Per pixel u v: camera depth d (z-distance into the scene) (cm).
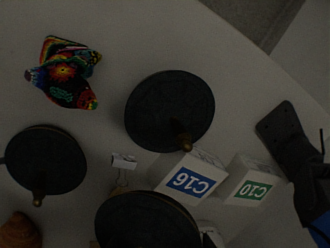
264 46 124.2
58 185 28.0
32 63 25.1
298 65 100.4
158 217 18.7
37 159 25.0
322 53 89.9
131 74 28.7
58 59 19.0
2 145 29.4
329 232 27.3
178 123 24.4
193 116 26.7
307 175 32.1
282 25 116.4
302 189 32.5
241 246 92.0
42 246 42.4
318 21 95.6
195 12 26.3
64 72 17.4
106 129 31.8
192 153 32.1
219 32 28.1
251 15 116.2
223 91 32.6
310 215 30.8
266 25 120.6
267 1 113.3
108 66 27.5
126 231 19.5
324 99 83.6
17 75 25.3
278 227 81.6
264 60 31.4
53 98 17.6
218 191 40.2
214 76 31.1
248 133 37.6
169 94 24.8
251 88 33.3
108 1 23.7
